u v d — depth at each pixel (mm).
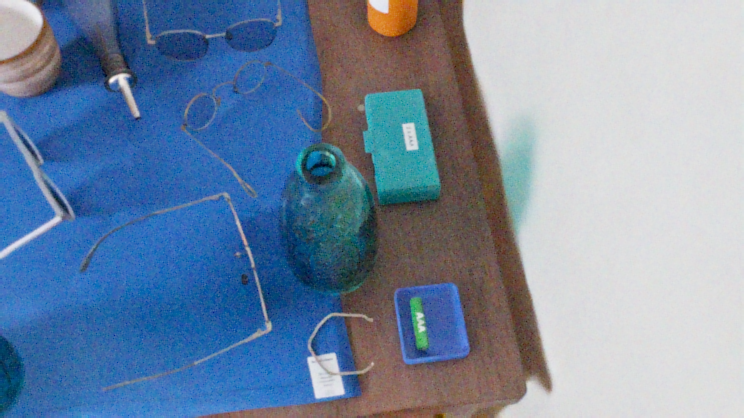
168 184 651
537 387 618
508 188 644
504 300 593
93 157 666
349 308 591
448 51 729
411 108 661
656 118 342
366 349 573
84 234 626
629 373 409
